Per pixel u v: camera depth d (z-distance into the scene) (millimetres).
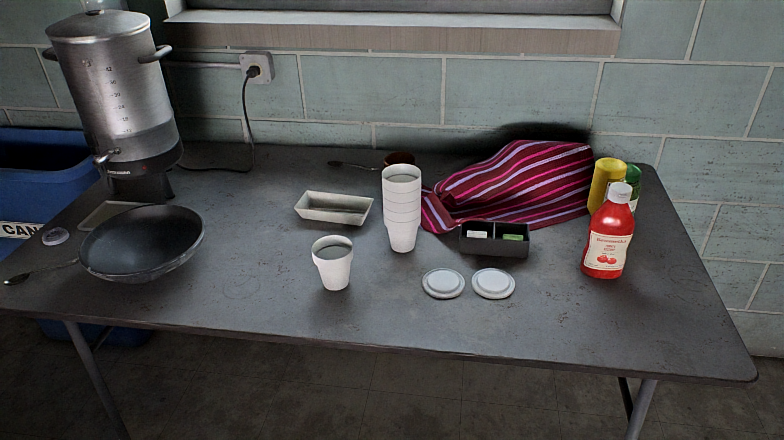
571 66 1395
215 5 1563
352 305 1044
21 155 1777
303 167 1511
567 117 1473
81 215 1330
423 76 1469
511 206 1318
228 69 1542
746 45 1305
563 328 982
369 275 1117
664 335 963
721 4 1263
